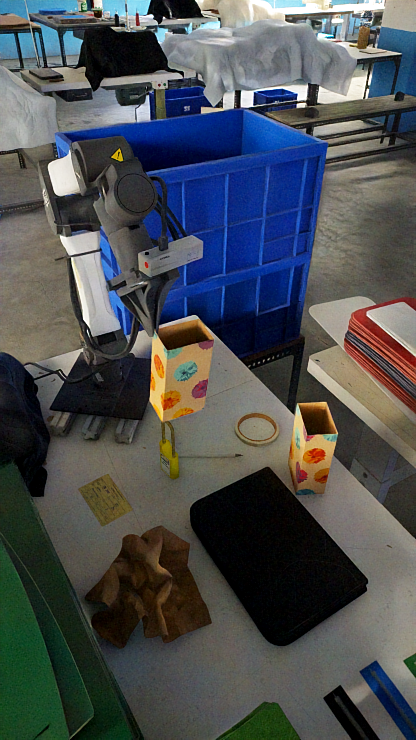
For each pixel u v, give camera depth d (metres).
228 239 1.393
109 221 0.723
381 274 3.176
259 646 0.767
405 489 1.931
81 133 1.414
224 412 1.143
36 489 0.974
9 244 3.412
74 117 5.801
